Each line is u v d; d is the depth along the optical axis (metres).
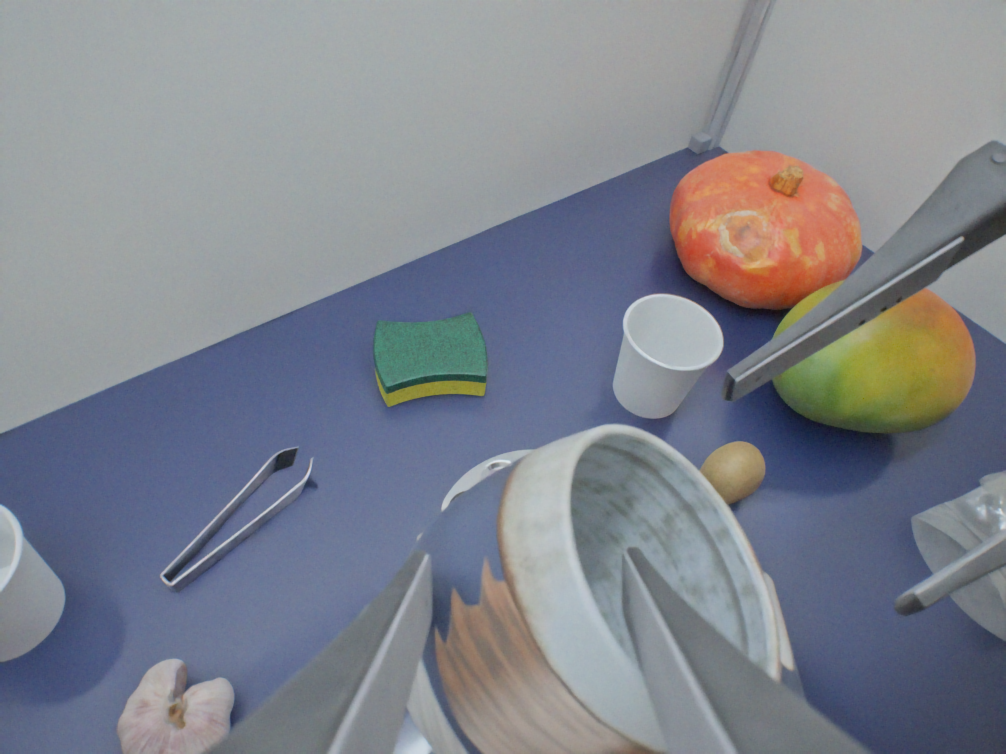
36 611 0.371
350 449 0.491
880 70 0.622
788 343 0.208
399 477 0.481
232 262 0.493
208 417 0.494
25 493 0.442
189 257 0.467
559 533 0.148
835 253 0.573
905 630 0.450
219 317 0.522
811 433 0.547
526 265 0.635
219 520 0.437
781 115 0.722
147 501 0.449
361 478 0.477
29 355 0.440
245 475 0.468
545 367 0.560
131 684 0.380
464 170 0.583
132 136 0.387
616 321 0.602
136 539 0.432
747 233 0.562
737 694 0.092
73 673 0.380
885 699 0.421
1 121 0.340
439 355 0.520
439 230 0.616
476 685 0.154
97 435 0.475
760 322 0.622
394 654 0.118
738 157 0.612
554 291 0.617
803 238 0.561
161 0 0.348
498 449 0.505
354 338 0.557
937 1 0.561
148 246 0.441
